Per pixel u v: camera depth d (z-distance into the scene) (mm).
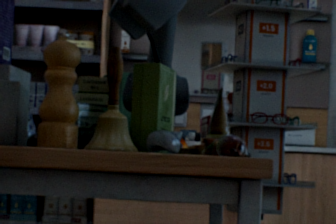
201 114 5341
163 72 1584
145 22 1491
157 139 1478
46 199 4933
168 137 1476
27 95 1660
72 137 1465
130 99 1807
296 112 5329
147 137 1499
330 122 5337
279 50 3324
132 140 1564
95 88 1849
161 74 1571
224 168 1420
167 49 1818
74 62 1474
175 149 1480
